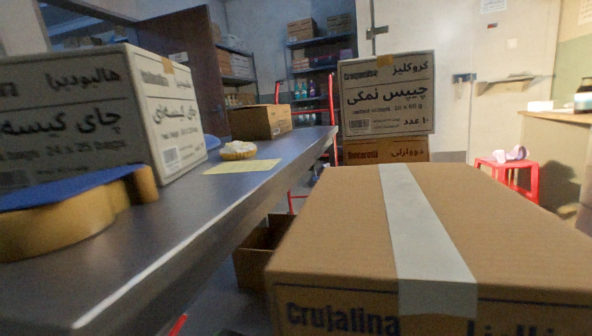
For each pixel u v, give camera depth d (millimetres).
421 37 2406
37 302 177
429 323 176
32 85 395
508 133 2482
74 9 2316
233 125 992
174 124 511
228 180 446
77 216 263
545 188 1914
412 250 204
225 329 896
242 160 618
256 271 1047
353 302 187
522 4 2202
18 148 415
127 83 403
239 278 1091
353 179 404
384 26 2451
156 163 436
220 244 335
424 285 169
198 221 284
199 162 623
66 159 424
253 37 4462
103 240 264
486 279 165
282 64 4455
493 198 283
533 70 2303
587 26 1895
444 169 404
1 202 253
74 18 5248
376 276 180
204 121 2847
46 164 424
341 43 4118
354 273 185
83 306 168
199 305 1027
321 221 273
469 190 312
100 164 430
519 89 2367
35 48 1929
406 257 196
